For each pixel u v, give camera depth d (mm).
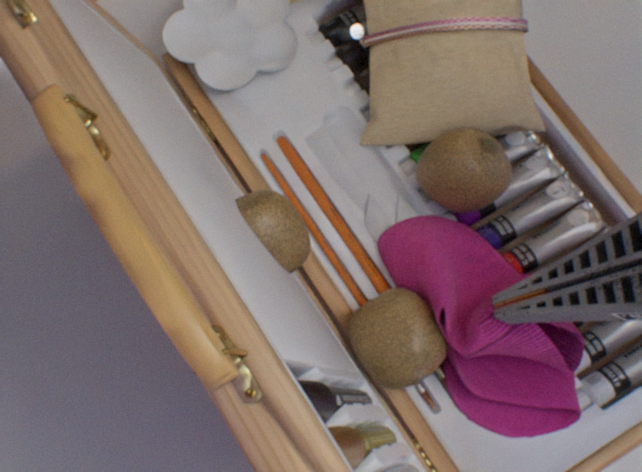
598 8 620
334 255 536
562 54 609
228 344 338
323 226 542
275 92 569
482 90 533
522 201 556
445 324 480
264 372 334
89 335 543
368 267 534
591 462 502
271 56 574
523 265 538
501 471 500
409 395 512
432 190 523
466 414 507
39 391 533
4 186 572
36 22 378
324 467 324
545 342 474
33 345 541
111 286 553
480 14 534
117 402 531
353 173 558
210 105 565
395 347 480
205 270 346
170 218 352
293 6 589
